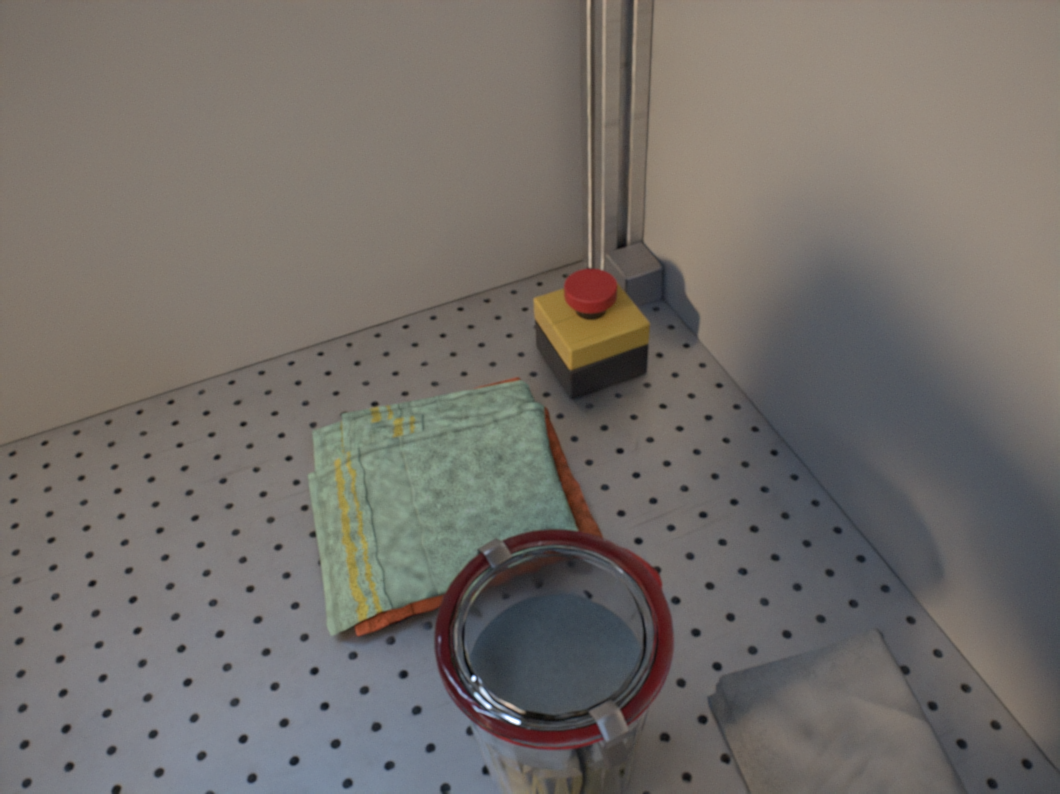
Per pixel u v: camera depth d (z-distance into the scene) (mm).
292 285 711
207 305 691
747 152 581
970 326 444
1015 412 434
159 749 522
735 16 543
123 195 606
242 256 675
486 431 640
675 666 544
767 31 519
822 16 470
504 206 744
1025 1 353
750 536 606
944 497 507
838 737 504
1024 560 461
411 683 545
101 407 713
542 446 621
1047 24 348
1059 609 448
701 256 688
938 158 427
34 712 542
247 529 631
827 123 496
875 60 445
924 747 492
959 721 510
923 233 454
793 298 587
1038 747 497
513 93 677
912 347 491
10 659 567
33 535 635
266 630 574
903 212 463
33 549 627
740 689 527
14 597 600
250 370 742
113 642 573
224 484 660
